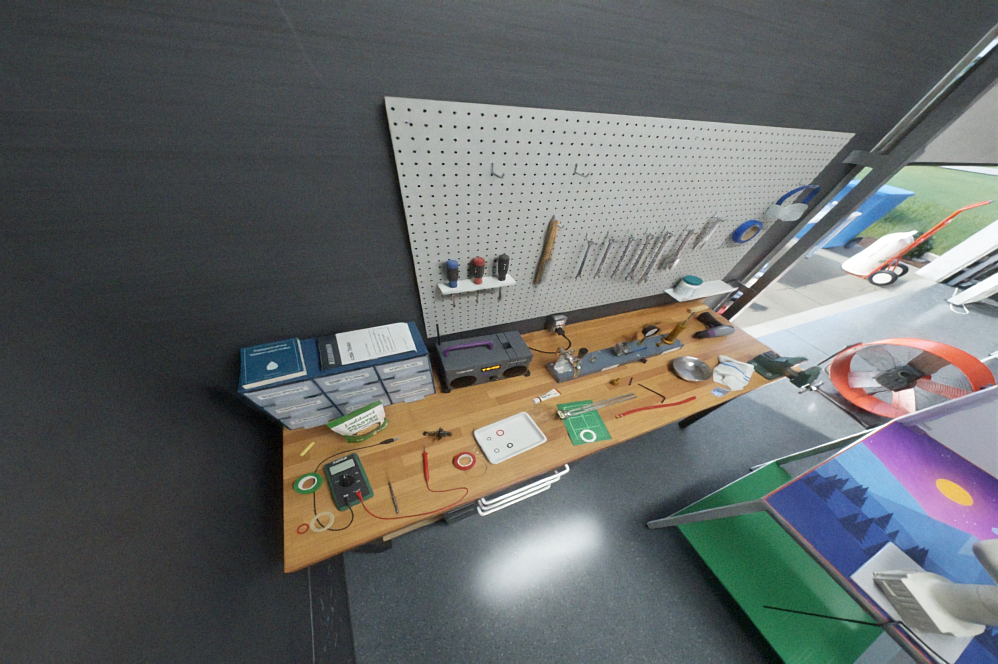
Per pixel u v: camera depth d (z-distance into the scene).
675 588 1.410
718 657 1.255
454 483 0.885
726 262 1.455
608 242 1.024
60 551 0.428
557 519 1.572
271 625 0.789
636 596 1.374
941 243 5.666
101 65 0.402
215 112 0.473
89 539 0.467
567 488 1.692
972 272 4.100
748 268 1.654
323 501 0.816
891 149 1.139
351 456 0.881
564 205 0.834
